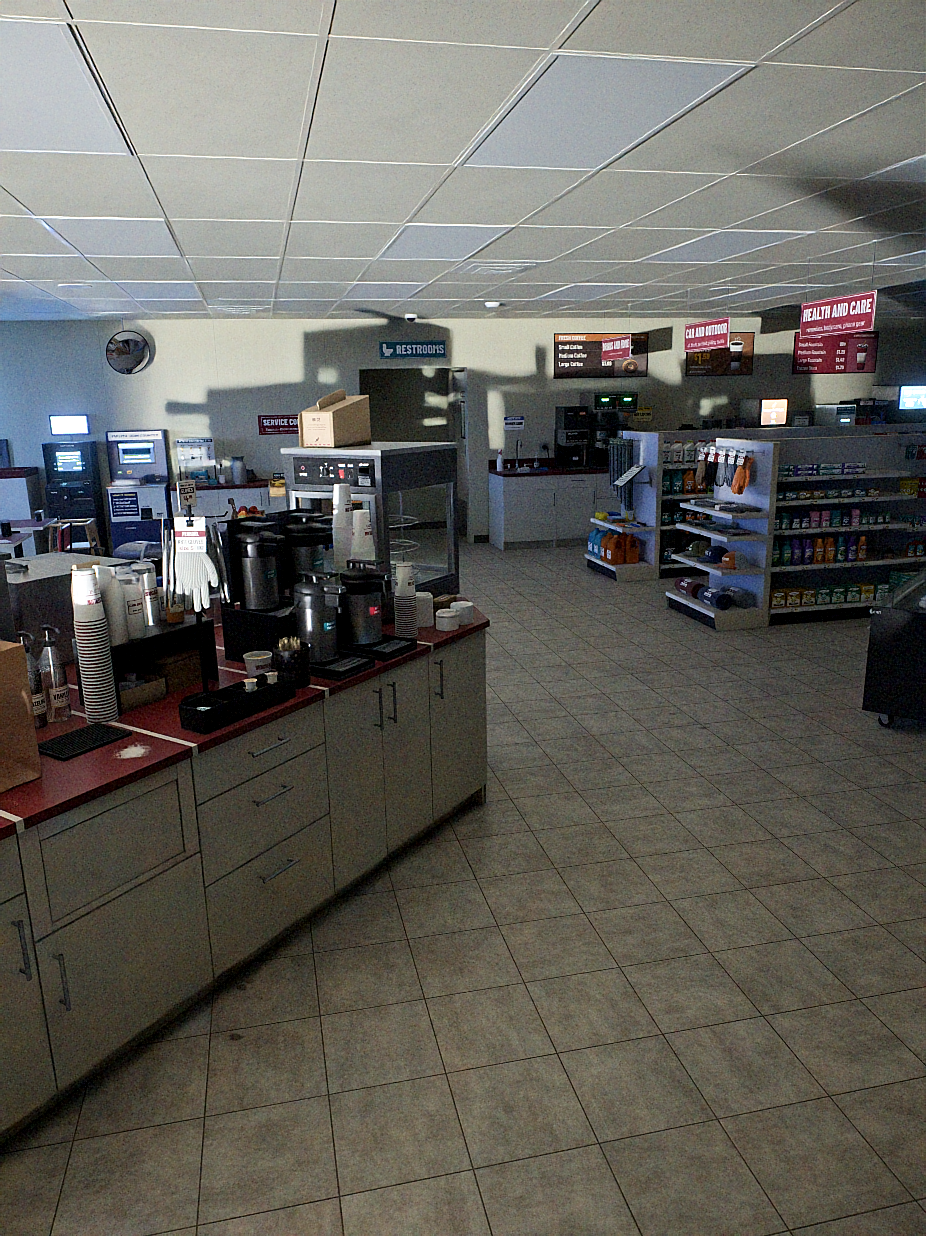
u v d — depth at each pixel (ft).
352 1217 6.541
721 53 7.962
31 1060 7.103
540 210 14.511
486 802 13.185
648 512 28.673
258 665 9.856
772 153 11.357
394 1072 7.940
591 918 10.209
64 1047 7.354
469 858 11.595
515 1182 6.803
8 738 7.213
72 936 7.293
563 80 8.528
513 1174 6.873
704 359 36.758
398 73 8.281
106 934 7.579
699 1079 7.783
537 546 35.113
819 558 22.690
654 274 22.692
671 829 12.249
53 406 31.942
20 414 31.773
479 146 10.714
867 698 15.614
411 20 7.126
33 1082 7.143
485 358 34.861
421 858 11.621
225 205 13.673
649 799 13.168
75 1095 7.755
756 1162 6.933
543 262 20.146
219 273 20.861
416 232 16.182
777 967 9.271
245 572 10.378
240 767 8.703
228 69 8.090
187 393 32.809
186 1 6.702
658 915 10.239
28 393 31.667
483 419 35.421
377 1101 7.616
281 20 7.073
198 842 8.354
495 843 11.970
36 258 18.189
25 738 7.314
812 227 16.597
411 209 14.253
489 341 34.736
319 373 33.648
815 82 8.767
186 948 8.379
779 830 12.156
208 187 12.506
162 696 9.341
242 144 10.454
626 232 16.697
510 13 7.035
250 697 8.758
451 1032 8.425
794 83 8.782
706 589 23.092
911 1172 6.815
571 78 8.479
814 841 11.840
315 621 10.017
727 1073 7.844
